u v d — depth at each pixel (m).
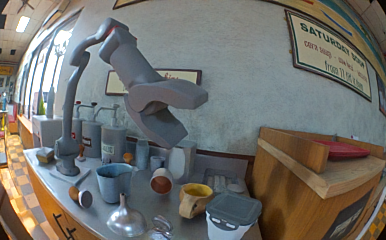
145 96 0.227
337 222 0.133
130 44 0.254
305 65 0.627
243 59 0.707
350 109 0.564
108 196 0.353
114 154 0.645
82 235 0.239
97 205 0.326
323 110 0.625
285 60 0.663
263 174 0.525
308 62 0.622
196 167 0.745
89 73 0.887
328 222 0.141
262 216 0.401
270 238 0.273
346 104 0.574
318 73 0.607
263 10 0.666
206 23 0.732
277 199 0.339
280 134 0.430
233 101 0.723
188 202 0.354
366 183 0.108
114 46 0.246
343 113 0.584
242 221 0.228
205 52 0.740
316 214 0.153
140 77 0.239
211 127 0.745
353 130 0.557
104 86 0.857
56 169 0.385
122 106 0.832
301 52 0.627
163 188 0.538
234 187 0.445
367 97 0.477
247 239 0.273
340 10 0.440
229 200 0.311
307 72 0.639
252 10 0.679
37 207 0.558
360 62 0.473
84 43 0.337
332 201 0.145
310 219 0.156
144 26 0.799
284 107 0.676
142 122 0.248
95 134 0.689
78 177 0.421
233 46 0.713
